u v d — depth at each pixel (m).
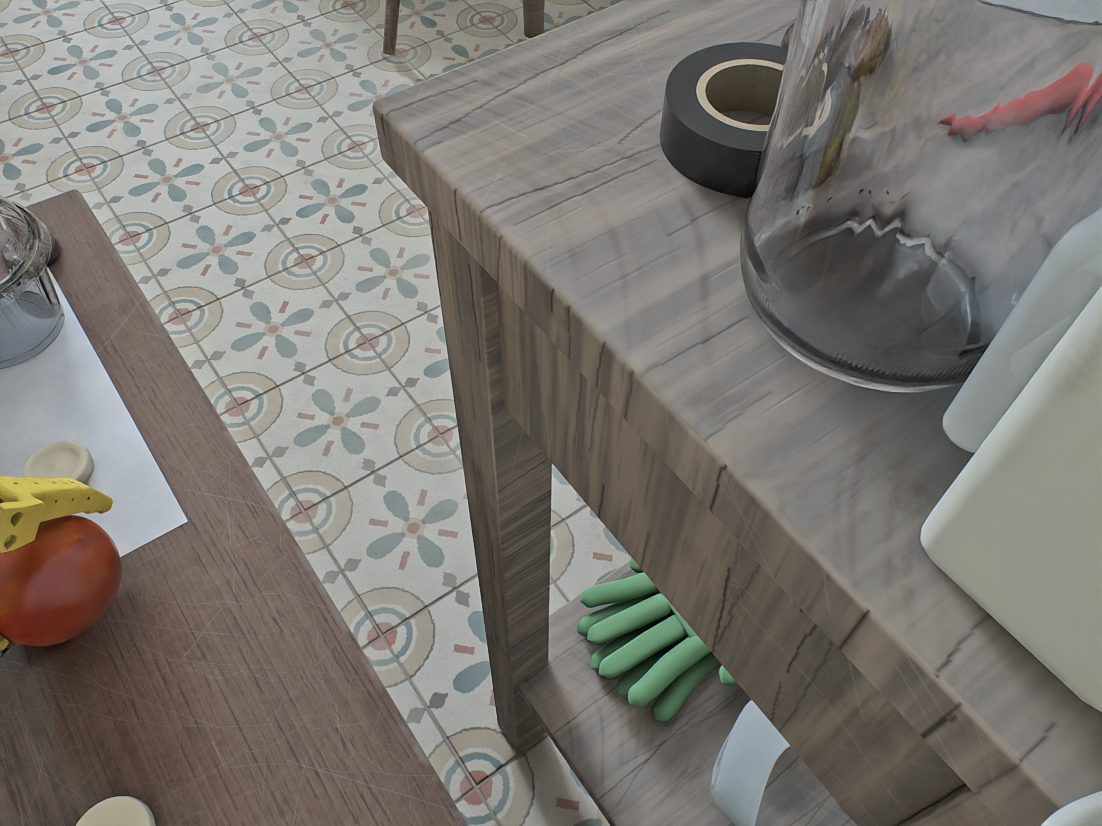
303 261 1.374
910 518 0.229
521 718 0.855
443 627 1.026
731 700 0.760
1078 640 0.189
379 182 1.483
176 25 1.746
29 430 0.508
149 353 0.542
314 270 1.361
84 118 1.572
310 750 0.406
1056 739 0.197
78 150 1.521
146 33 1.728
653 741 0.739
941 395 0.252
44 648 0.433
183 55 1.688
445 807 0.392
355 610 1.037
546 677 0.770
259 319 1.302
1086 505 0.170
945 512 0.205
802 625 0.284
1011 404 0.194
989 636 0.211
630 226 0.293
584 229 0.292
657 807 0.710
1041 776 0.193
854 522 0.228
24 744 0.407
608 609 0.791
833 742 0.307
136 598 0.449
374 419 1.198
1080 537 0.174
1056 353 0.162
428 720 0.964
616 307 0.271
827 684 0.290
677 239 0.289
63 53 1.685
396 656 1.006
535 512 0.544
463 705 0.973
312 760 0.403
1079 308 0.169
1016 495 0.183
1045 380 0.165
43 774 0.400
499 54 0.350
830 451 0.241
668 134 0.306
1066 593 0.185
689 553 0.332
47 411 0.516
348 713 0.416
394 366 1.252
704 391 0.253
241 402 1.213
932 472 0.237
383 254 1.383
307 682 0.424
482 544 0.589
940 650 0.208
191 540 0.468
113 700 0.419
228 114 1.585
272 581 0.454
